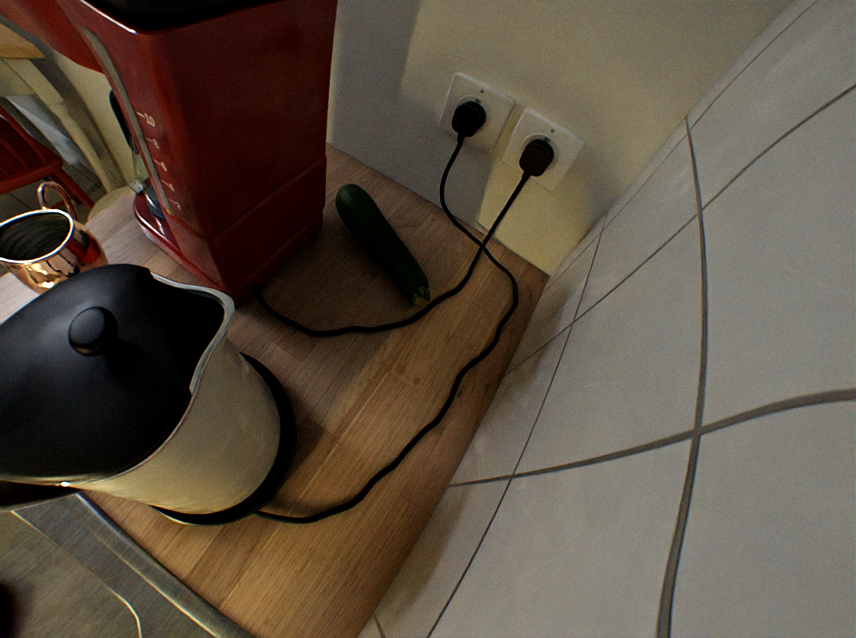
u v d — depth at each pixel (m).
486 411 0.409
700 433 0.101
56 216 0.294
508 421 0.313
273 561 0.284
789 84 0.150
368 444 0.361
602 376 0.199
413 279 0.433
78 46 0.177
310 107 0.295
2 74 0.788
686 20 0.234
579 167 0.395
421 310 0.456
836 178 0.097
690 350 0.132
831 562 0.056
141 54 0.147
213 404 0.174
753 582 0.061
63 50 0.184
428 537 0.301
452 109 0.416
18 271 0.260
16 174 0.874
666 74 0.270
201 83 0.182
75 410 0.123
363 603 0.283
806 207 0.101
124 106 0.195
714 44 0.235
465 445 0.384
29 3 0.166
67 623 0.322
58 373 0.127
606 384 0.189
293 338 0.398
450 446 0.380
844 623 0.053
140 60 0.150
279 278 0.430
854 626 0.052
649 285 0.204
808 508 0.061
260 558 0.282
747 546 0.065
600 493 0.134
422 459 0.366
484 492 0.257
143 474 0.139
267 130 0.266
